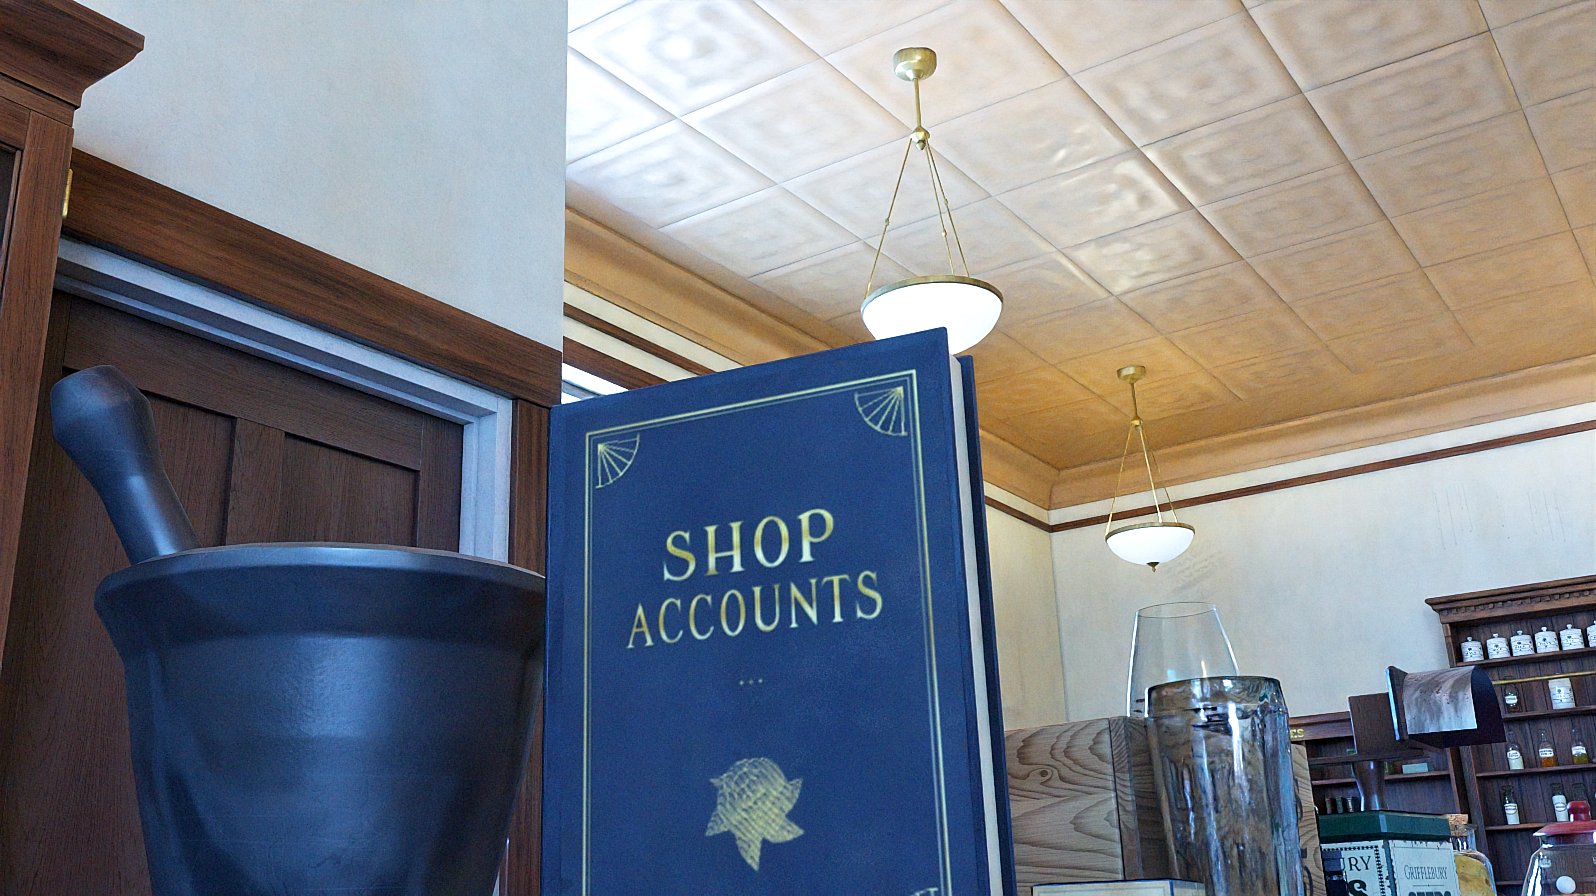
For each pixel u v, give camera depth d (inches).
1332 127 209.21
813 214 229.03
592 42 182.90
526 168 113.94
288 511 93.09
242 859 20.70
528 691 23.61
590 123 200.88
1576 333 290.12
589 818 18.27
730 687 17.97
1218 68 193.29
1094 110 202.49
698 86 193.75
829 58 188.30
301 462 94.72
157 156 86.19
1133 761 30.90
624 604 18.92
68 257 80.10
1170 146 212.56
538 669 24.03
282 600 20.92
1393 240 245.20
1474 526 313.83
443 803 21.73
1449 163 220.70
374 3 103.80
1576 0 181.54
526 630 23.09
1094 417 327.72
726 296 256.91
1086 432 337.13
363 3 102.90
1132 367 297.08
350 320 94.57
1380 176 223.82
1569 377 306.92
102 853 78.51
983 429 333.48
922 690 16.94
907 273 251.40
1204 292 264.00
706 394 19.29
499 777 22.79
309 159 95.83
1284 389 313.88
